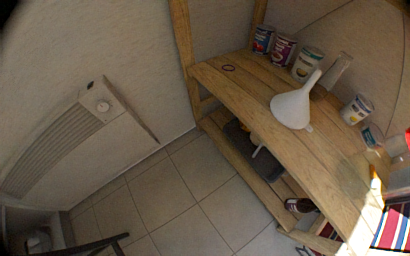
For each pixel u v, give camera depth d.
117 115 0.311
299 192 0.478
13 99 0.098
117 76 0.296
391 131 0.185
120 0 0.159
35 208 0.270
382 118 0.204
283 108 0.249
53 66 0.151
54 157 0.229
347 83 0.268
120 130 0.355
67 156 0.260
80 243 0.411
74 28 0.137
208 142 0.747
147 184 0.625
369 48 0.159
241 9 0.341
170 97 0.498
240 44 0.485
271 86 0.325
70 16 0.113
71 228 0.445
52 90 0.180
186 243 0.483
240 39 0.462
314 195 0.183
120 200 0.573
